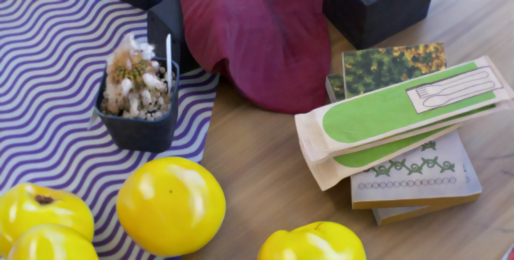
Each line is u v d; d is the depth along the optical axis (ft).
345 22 2.506
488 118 2.389
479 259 2.106
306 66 2.491
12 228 1.868
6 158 2.283
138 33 2.581
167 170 2.021
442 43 2.318
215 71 2.240
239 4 2.335
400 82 2.281
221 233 2.155
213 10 2.215
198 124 2.370
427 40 2.576
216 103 2.417
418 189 2.085
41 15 2.626
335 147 2.097
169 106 2.176
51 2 2.663
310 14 2.624
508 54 2.545
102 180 2.247
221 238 2.145
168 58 2.123
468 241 2.139
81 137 2.333
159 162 2.054
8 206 1.907
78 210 1.968
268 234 2.154
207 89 2.448
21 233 1.863
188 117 2.384
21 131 2.341
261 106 2.388
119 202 2.014
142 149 2.290
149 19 2.355
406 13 2.512
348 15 2.461
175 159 2.071
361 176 2.129
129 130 2.174
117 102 2.015
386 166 2.137
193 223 1.971
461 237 2.147
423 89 2.174
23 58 2.512
